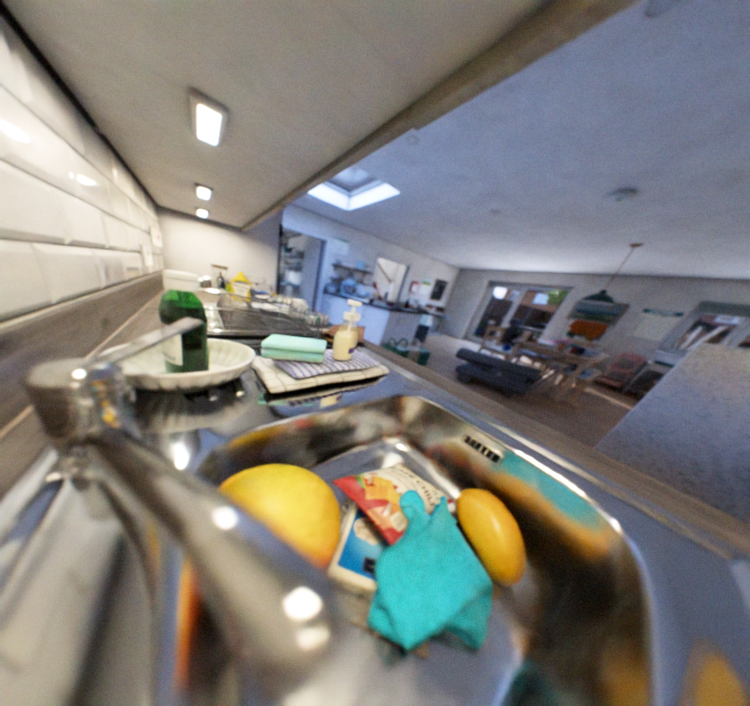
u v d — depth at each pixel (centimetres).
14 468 16.5
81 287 35.7
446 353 403.6
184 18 21.2
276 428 28.7
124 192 63.0
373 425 41.7
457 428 37.3
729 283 297.1
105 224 46.8
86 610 10.9
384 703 16.6
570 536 24.9
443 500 30.3
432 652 19.4
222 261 134.4
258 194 67.1
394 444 44.2
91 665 9.5
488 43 18.8
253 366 39.9
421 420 42.5
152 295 81.2
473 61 20.4
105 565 12.6
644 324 356.0
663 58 78.9
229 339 52.0
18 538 12.8
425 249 446.3
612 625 16.7
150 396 27.7
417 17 18.0
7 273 22.2
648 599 16.0
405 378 49.3
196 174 60.1
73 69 30.3
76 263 34.7
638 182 144.0
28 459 17.3
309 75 24.8
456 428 37.4
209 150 45.7
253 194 68.0
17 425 20.1
